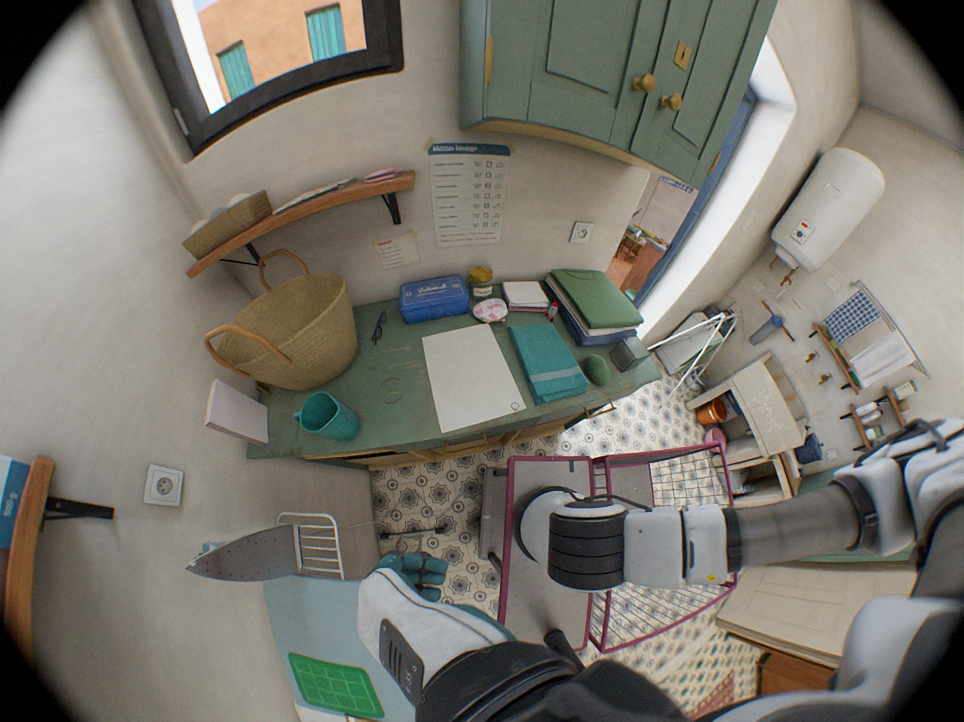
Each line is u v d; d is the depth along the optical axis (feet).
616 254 9.354
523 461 1.443
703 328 3.782
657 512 0.539
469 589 2.558
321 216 1.201
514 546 1.105
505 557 1.064
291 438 1.290
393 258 1.798
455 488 3.655
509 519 1.214
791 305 1.746
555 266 2.333
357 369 1.686
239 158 0.471
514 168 1.277
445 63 0.478
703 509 0.422
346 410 1.230
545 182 1.411
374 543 2.787
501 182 1.376
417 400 1.556
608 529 0.577
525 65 0.305
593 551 0.546
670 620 1.570
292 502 1.517
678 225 7.777
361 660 0.459
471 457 4.009
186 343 0.683
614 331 1.797
